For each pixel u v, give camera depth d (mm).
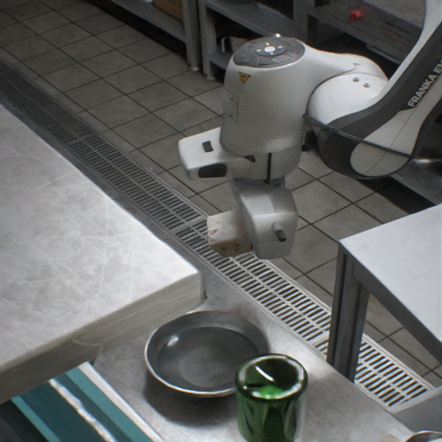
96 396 549
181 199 2640
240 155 978
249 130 949
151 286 337
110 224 364
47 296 335
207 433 1097
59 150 1546
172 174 2732
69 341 321
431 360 2154
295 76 899
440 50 817
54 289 337
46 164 395
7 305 332
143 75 3157
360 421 1102
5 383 316
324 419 1107
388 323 2251
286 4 2679
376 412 1112
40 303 332
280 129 946
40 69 3220
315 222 2548
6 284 340
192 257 1336
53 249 354
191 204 2621
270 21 2689
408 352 2179
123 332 338
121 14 3512
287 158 985
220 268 2431
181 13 3100
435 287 1226
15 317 327
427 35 825
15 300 334
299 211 2583
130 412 593
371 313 2279
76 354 330
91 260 349
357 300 1399
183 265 345
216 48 3008
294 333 2238
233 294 1277
